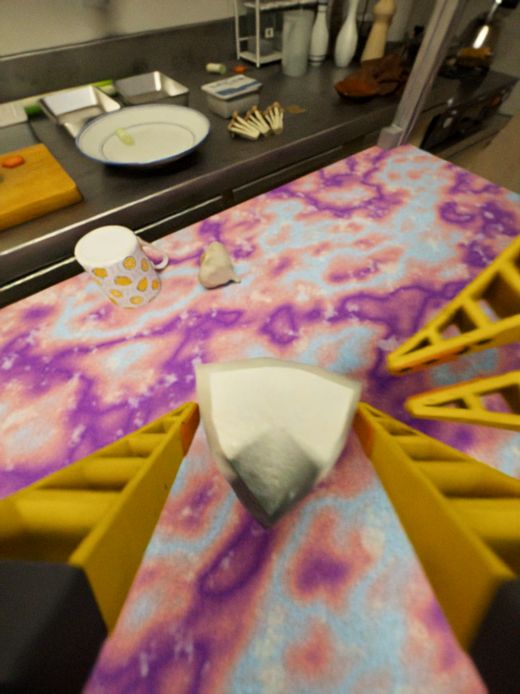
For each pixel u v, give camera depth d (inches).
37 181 17.00
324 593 8.31
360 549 8.88
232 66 32.38
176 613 8.07
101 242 12.08
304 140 21.98
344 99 26.26
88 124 20.39
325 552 8.85
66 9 23.48
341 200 19.38
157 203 18.14
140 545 2.24
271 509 2.94
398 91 27.43
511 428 2.50
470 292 2.81
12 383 11.99
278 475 3.04
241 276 15.42
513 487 2.17
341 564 8.68
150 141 21.10
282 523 9.27
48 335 13.33
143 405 11.46
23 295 18.04
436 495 2.04
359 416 3.59
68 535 2.16
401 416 11.20
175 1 27.24
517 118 45.85
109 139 20.94
